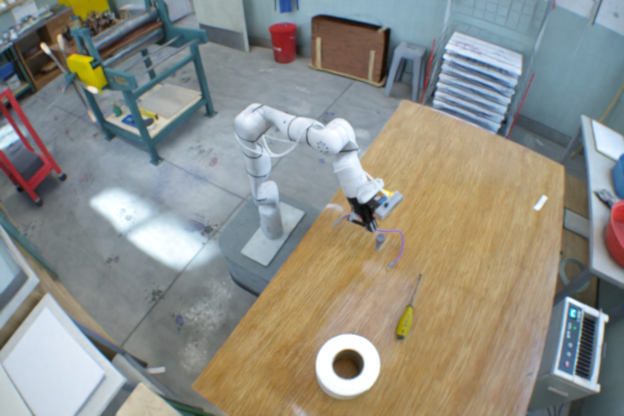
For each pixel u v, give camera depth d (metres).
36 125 2.995
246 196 2.185
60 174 2.318
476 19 2.173
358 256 1.058
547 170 1.267
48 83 3.653
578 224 1.736
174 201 2.186
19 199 2.292
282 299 0.979
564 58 1.944
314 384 0.821
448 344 0.862
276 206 1.418
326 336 0.904
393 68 2.617
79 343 0.808
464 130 1.431
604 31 1.597
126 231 2.045
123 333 1.618
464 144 1.371
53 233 2.053
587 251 1.632
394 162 1.310
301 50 3.334
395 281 0.998
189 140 2.574
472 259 1.026
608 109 1.851
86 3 3.664
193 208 2.141
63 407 0.670
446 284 0.979
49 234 2.049
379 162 1.312
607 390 1.006
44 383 0.705
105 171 2.417
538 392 1.045
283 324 0.930
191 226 2.051
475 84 2.005
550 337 1.050
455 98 2.279
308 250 1.079
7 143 2.855
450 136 1.405
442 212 1.150
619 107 1.824
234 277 1.758
